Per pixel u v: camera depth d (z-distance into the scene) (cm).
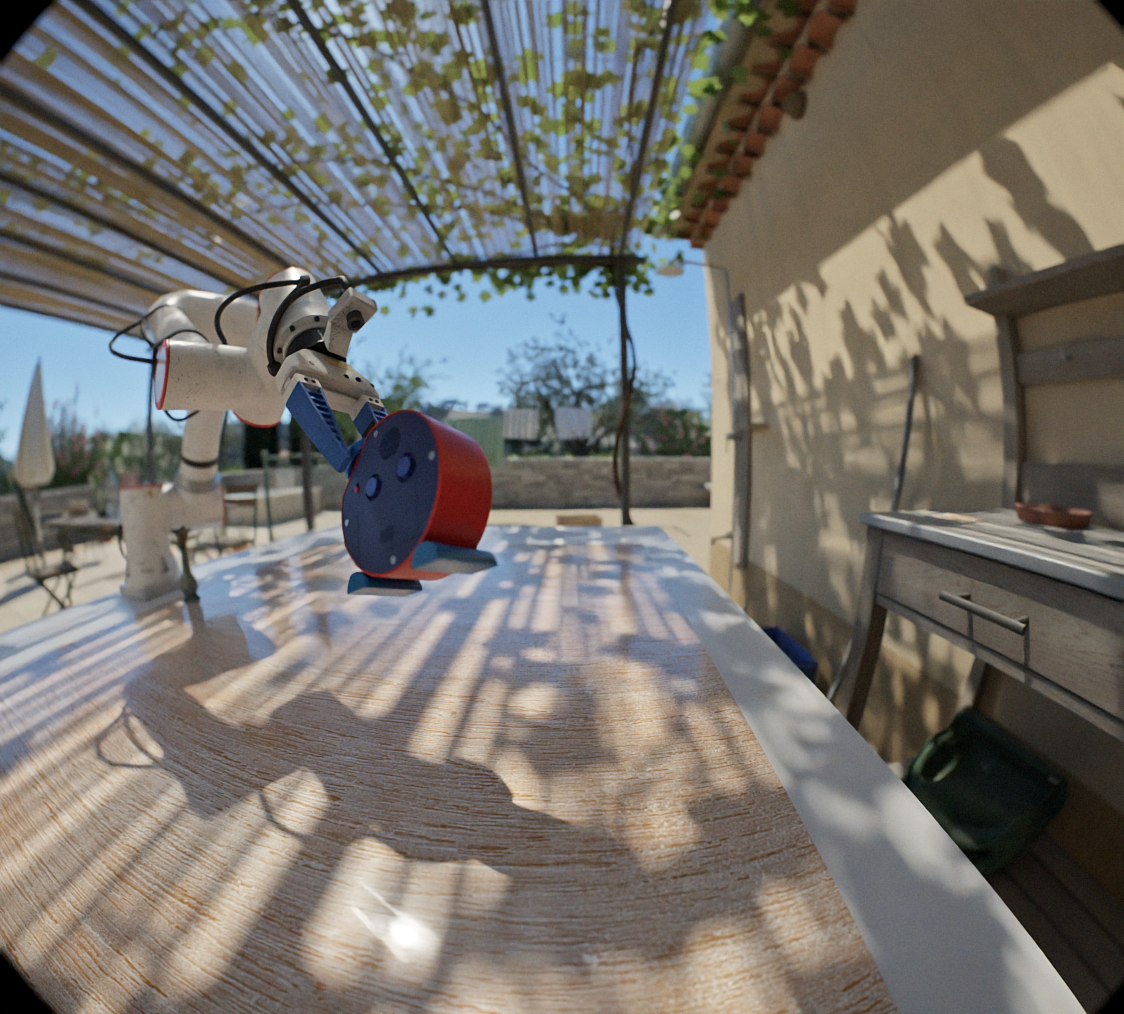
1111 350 25.0
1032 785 30.1
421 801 23.6
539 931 13.9
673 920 14.3
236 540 232.4
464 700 38.0
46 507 276.0
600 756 29.9
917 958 6.7
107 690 23.4
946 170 53.4
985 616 29.5
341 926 11.8
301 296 33.3
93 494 363.0
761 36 74.2
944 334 75.0
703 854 18.9
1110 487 29.6
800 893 14.2
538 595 71.8
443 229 231.2
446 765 28.0
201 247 163.2
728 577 259.5
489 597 70.5
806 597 159.4
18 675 14.9
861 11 42.7
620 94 115.7
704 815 22.4
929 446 87.4
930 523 46.1
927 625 43.4
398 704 36.1
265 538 467.2
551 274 279.4
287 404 27.3
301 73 77.1
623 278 264.5
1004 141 30.9
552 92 115.0
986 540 32.9
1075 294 29.4
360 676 40.7
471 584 77.9
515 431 553.1
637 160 157.5
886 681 100.7
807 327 148.5
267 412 40.8
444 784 25.7
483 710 36.5
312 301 33.6
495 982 10.4
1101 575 15.6
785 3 56.1
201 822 15.0
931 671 81.4
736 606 63.5
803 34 68.3
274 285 31.9
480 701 38.0
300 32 58.0
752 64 95.2
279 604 60.1
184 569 54.3
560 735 32.9
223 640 43.3
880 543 55.7
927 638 85.4
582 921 14.6
